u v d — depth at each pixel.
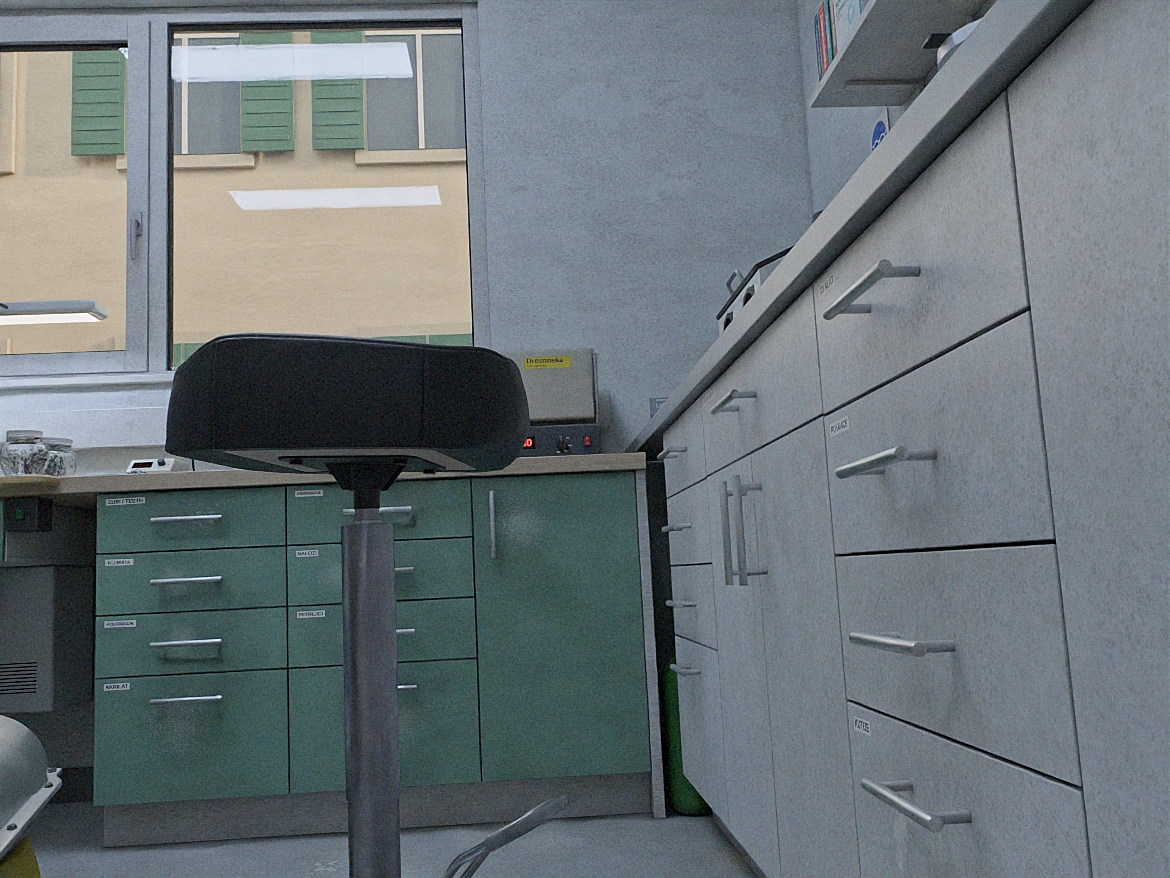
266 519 2.274
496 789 2.283
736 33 3.140
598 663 2.273
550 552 2.300
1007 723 0.706
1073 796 0.624
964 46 0.686
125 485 2.247
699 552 1.893
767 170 3.087
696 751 2.019
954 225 0.757
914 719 0.875
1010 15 0.622
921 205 0.816
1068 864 0.633
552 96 3.079
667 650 2.881
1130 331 0.547
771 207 3.072
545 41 3.101
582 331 2.989
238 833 2.240
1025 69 0.646
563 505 2.316
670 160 3.074
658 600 2.898
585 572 2.298
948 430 0.783
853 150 2.703
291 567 2.263
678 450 1.987
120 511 2.258
